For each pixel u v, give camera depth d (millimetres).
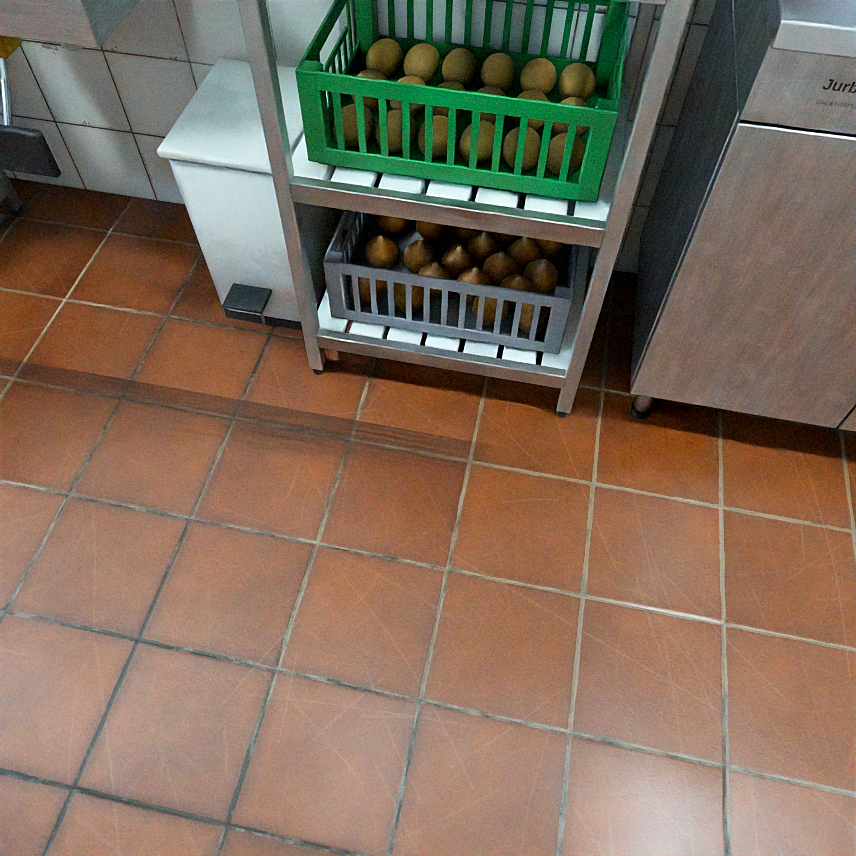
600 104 1055
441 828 1147
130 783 1175
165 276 1806
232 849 1126
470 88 1346
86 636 1306
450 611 1343
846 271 1119
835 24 838
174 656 1289
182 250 1858
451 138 1132
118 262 1830
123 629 1314
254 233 1477
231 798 1166
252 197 1397
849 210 1034
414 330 1517
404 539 1421
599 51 1302
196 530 1425
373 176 1222
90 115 1775
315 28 1484
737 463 1530
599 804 1169
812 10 855
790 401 1383
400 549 1410
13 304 1746
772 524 1452
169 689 1257
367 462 1517
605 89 1352
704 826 1154
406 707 1247
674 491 1491
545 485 1494
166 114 1728
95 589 1355
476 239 1583
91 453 1518
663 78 945
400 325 1513
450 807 1164
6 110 1287
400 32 1455
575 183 1153
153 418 1570
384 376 1643
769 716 1249
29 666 1275
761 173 1015
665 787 1185
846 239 1073
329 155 1202
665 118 1490
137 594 1351
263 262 1543
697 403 1441
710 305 1229
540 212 1178
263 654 1293
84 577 1368
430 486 1488
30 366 1643
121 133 1801
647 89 961
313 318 1484
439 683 1270
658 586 1376
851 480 1512
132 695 1251
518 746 1216
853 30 836
